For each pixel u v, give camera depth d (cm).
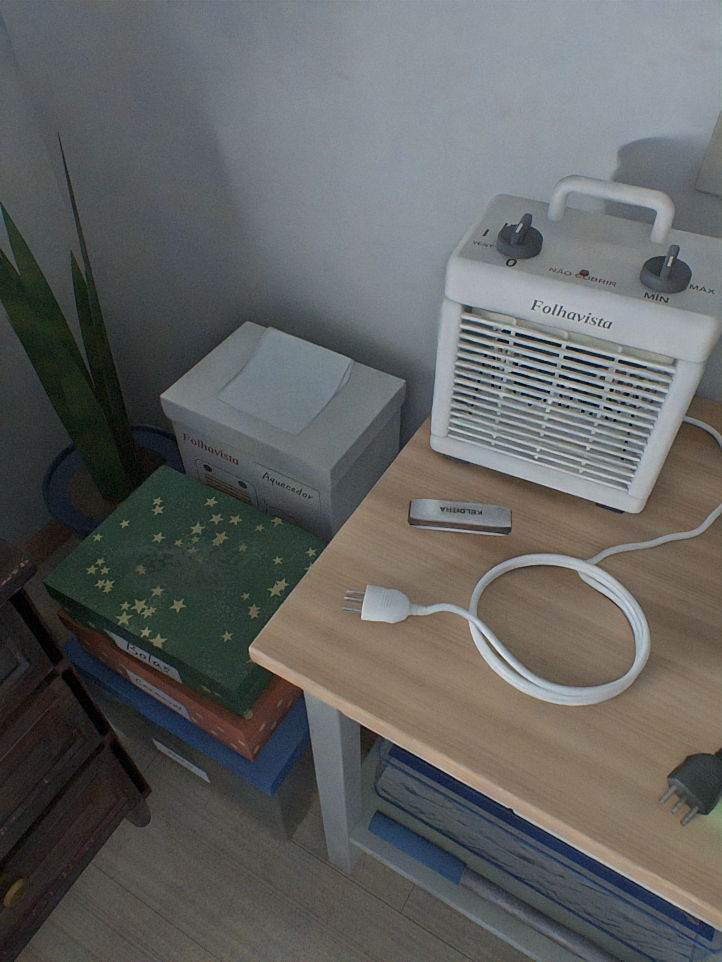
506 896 95.9
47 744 86.5
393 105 85.3
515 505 75.1
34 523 153.7
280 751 100.4
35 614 75.6
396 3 77.6
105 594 93.5
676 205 76.3
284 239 108.0
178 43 95.1
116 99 107.1
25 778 85.2
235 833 121.9
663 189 75.9
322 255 106.2
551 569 69.8
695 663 63.3
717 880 52.1
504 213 65.8
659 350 58.6
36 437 145.1
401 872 101.3
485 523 71.0
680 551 71.2
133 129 109.3
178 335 138.1
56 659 81.5
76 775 95.5
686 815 54.0
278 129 95.8
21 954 110.6
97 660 109.6
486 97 79.2
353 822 102.2
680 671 62.8
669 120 71.5
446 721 59.9
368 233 99.4
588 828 54.4
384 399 104.2
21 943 98.6
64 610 100.2
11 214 121.6
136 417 168.0
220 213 111.3
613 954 94.2
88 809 100.6
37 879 96.1
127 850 120.2
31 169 121.6
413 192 91.6
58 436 150.1
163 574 95.5
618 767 57.4
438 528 72.5
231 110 97.7
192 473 116.0
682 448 80.4
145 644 90.2
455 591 68.2
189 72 97.2
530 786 56.4
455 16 75.4
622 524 73.4
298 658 63.7
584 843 54.5
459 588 68.4
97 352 124.8
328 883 116.9
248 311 123.0
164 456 145.8
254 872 118.0
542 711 60.4
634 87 71.2
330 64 86.0
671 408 61.8
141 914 114.1
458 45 77.1
